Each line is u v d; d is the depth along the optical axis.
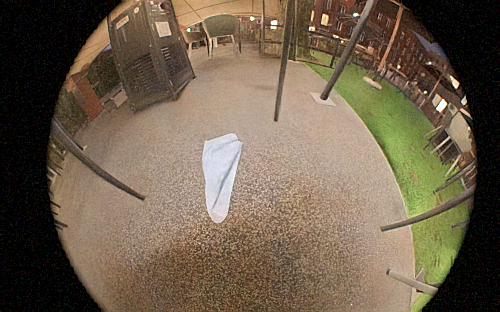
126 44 0.244
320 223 0.345
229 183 0.407
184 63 0.747
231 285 0.241
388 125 0.743
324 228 0.336
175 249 0.277
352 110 0.747
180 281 0.223
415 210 0.339
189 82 0.930
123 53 0.281
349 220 0.345
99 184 0.336
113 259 0.178
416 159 0.551
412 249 0.226
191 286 0.221
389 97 1.442
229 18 0.983
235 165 0.445
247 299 0.219
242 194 0.391
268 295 0.228
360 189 0.408
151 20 0.219
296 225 0.344
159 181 0.394
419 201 0.359
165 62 0.519
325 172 0.446
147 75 0.508
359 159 0.491
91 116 0.866
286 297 0.223
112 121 0.689
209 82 0.885
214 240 0.309
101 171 0.162
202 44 3.339
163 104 0.718
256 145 0.501
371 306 0.146
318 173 0.442
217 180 0.401
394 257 0.236
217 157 0.456
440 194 0.363
